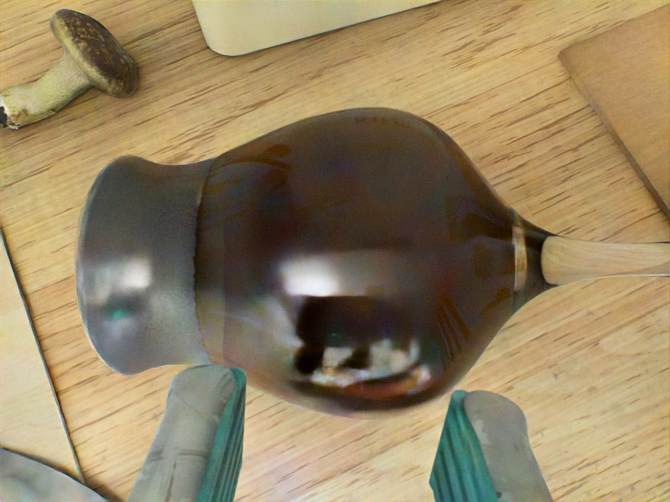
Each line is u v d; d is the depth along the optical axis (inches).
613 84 9.24
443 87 9.39
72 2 9.85
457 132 9.16
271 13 8.63
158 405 7.94
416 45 9.62
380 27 9.72
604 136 9.15
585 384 8.04
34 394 7.89
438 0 9.66
